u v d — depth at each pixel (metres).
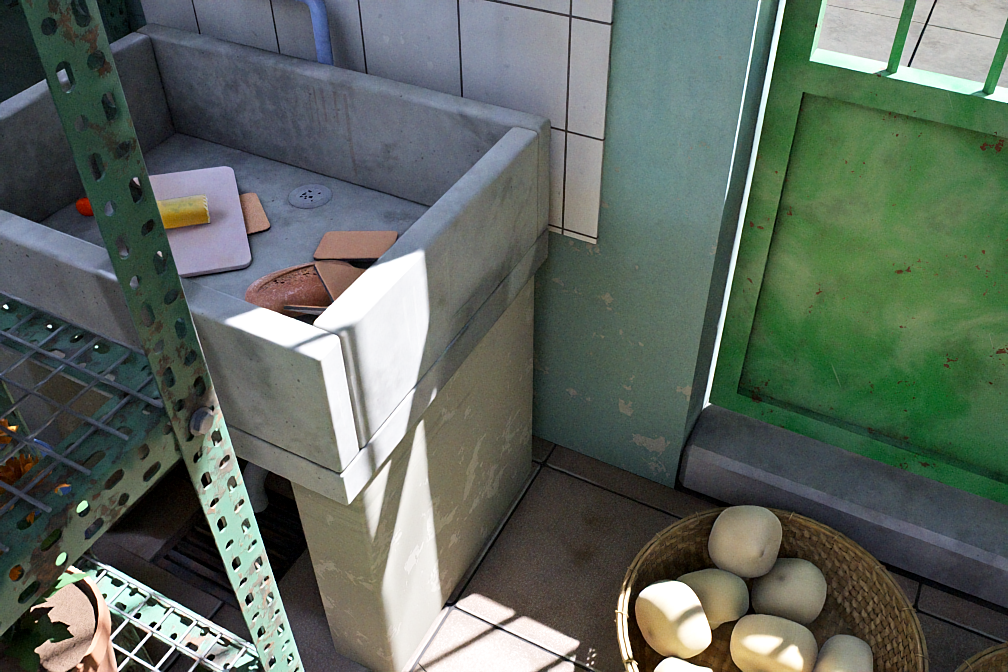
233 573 0.688
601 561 1.391
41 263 0.937
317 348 0.808
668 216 1.175
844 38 2.514
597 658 1.273
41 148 1.196
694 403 1.409
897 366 1.277
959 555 1.290
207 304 0.854
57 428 1.274
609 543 1.415
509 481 1.431
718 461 1.414
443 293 0.985
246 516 0.680
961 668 1.189
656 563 1.325
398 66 1.225
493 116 1.110
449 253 0.968
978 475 1.303
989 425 1.263
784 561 1.307
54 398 1.249
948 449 1.321
